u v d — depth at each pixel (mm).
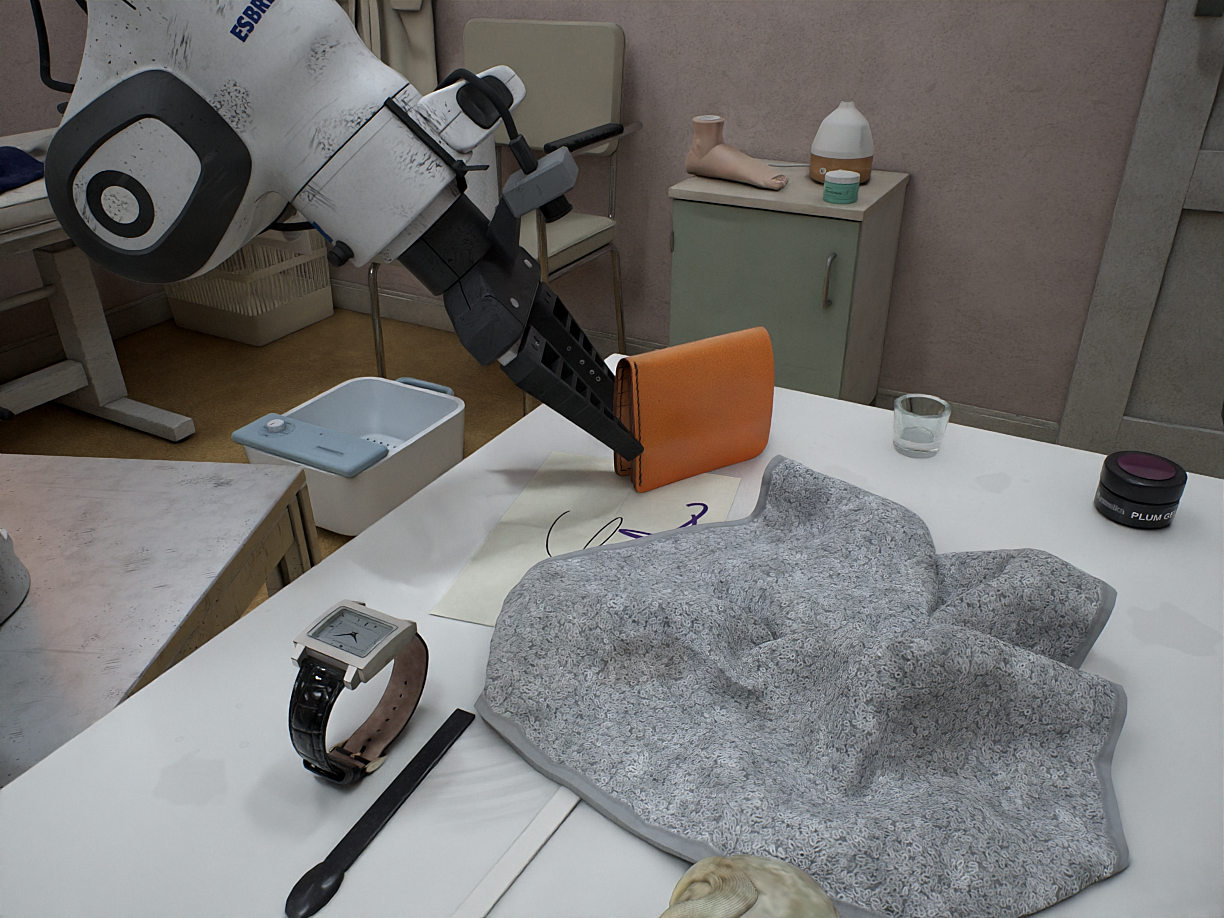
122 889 339
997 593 409
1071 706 377
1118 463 540
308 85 440
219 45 426
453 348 2761
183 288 3021
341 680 355
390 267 2903
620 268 2369
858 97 2020
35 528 752
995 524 541
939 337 2161
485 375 2589
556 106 2243
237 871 345
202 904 333
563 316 580
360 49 460
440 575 503
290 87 438
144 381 2576
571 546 525
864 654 373
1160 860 345
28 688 591
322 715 353
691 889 283
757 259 1920
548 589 450
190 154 438
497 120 496
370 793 376
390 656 365
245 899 335
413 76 2498
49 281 2181
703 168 1990
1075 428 1933
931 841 330
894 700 366
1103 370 1859
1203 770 382
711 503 563
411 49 2463
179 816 367
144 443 2260
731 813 346
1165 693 420
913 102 1971
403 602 483
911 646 364
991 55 1864
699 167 1995
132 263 468
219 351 2758
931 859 326
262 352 2748
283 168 459
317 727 353
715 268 1975
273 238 2413
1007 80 1869
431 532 539
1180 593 483
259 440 1858
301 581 500
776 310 1949
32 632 639
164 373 2622
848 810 347
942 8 1870
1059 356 2050
